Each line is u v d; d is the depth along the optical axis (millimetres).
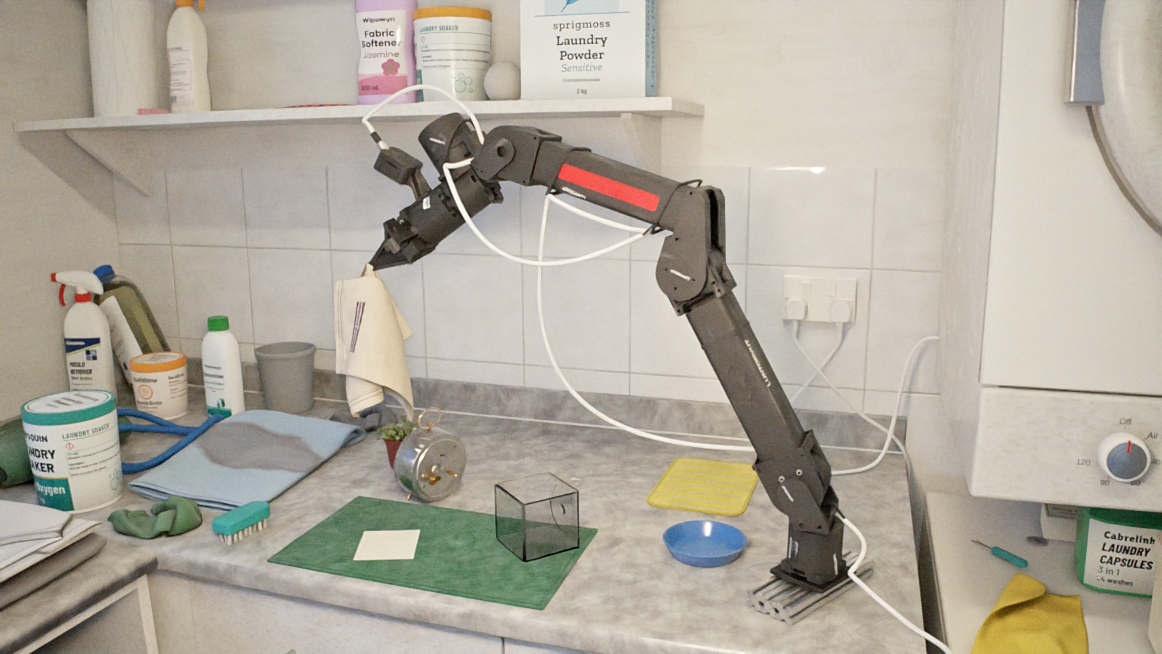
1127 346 809
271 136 1674
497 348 1607
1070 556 1140
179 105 1534
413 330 1654
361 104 1421
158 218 1791
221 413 1514
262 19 1634
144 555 1061
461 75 1353
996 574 1099
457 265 1601
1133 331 805
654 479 1313
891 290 1380
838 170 1371
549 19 1280
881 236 1370
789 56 1364
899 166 1345
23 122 1532
